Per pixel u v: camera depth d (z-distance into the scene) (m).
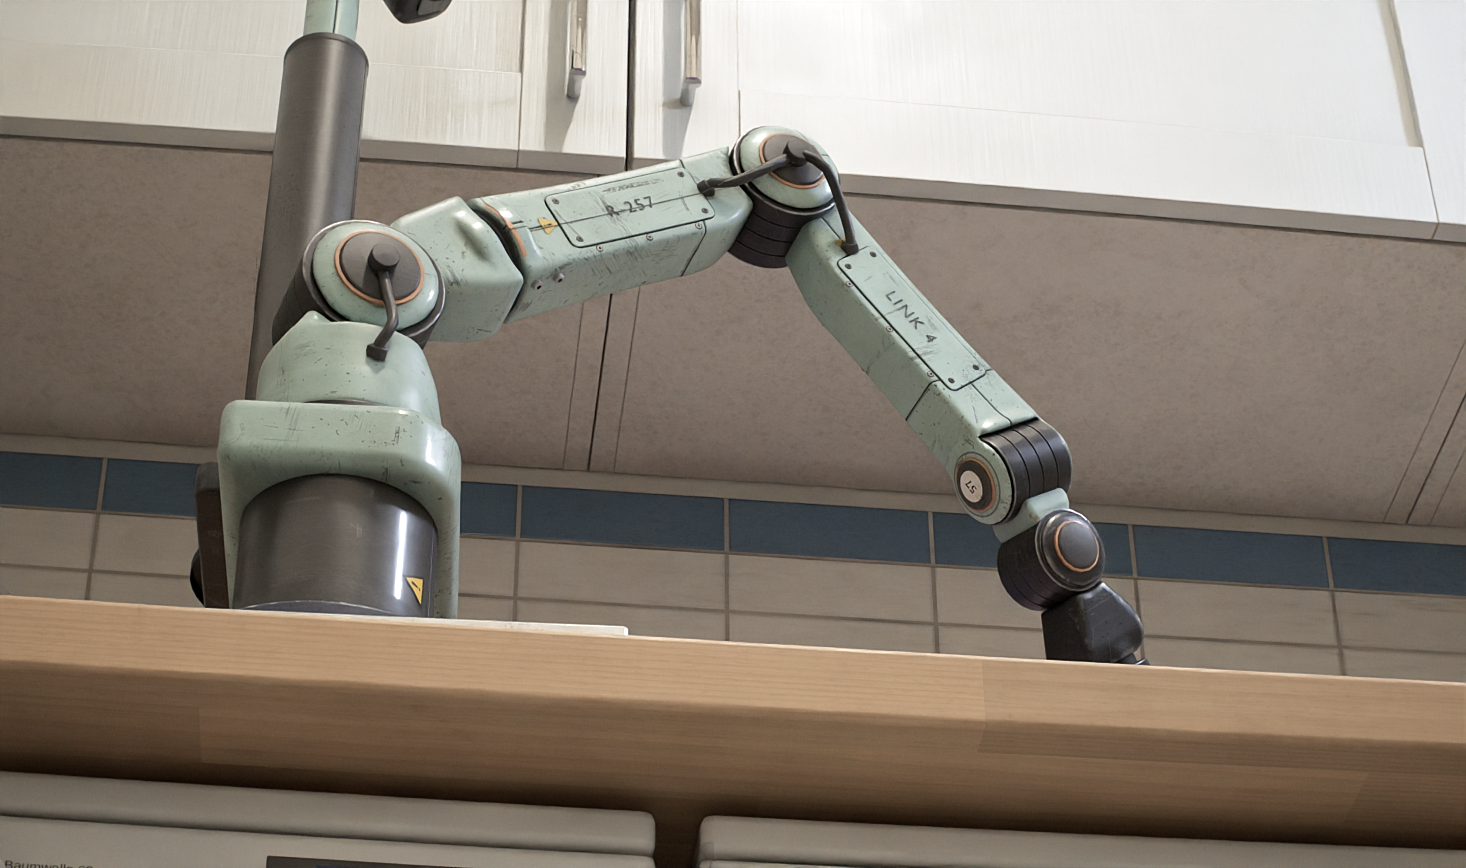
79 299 2.135
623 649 1.361
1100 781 1.397
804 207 1.803
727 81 2.088
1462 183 2.116
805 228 1.812
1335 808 1.419
